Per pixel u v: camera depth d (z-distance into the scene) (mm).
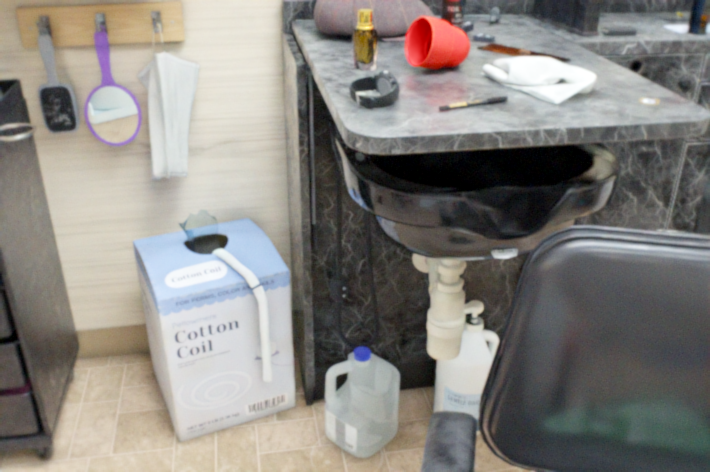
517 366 915
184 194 1834
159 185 1811
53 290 1710
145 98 1701
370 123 966
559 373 897
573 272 855
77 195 1784
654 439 902
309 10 1620
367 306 1734
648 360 863
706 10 1481
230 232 1738
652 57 1494
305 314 1645
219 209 1871
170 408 1744
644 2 1750
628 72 1224
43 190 1690
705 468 903
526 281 891
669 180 1650
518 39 1455
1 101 1424
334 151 1319
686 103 1063
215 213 1875
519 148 1419
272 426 1771
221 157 1805
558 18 1569
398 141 925
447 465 794
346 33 1408
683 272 830
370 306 1736
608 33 1497
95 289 1917
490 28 1555
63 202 1786
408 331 1793
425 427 1769
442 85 1138
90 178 1770
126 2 1592
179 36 1631
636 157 1604
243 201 1873
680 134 996
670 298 837
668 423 889
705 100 1566
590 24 1479
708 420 875
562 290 863
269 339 1701
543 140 962
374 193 1118
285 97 1703
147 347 2028
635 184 1638
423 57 1243
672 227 1716
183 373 1632
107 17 1583
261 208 1891
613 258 843
